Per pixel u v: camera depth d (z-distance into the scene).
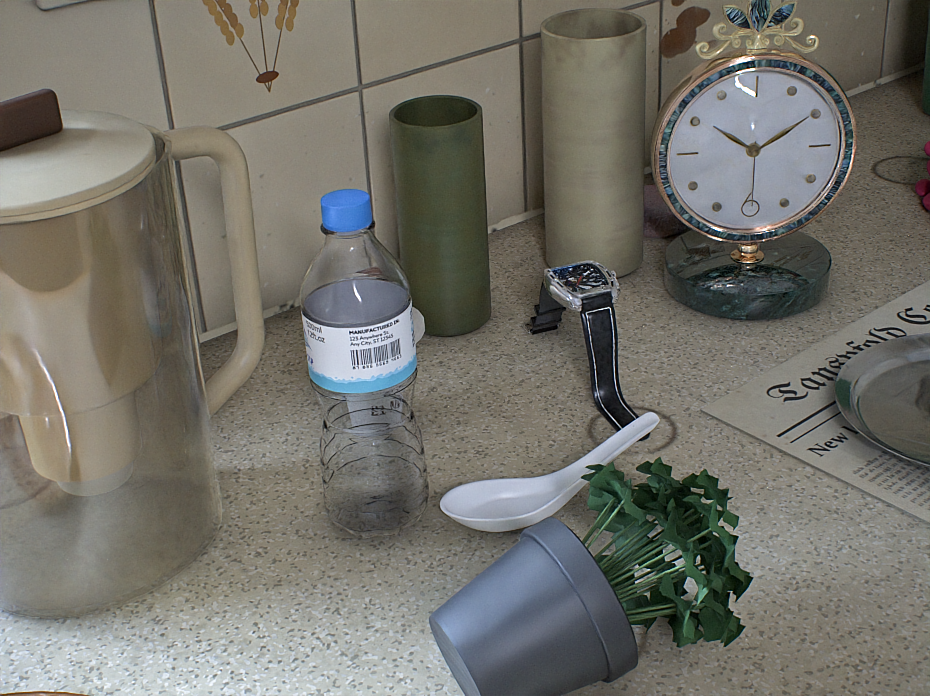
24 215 0.679
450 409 0.962
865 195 1.224
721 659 0.742
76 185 0.690
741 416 0.934
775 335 1.026
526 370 1.001
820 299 1.060
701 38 1.266
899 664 0.733
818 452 0.894
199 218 1.018
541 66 1.062
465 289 1.029
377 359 0.779
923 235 1.153
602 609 0.674
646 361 1.004
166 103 0.973
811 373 0.975
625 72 1.031
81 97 0.931
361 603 0.793
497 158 1.171
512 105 1.160
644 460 0.899
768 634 0.756
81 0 0.897
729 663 0.739
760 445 0.908
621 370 0.995
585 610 0.675
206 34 0.969
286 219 1.065
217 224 1.029
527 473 0.893
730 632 0.701
